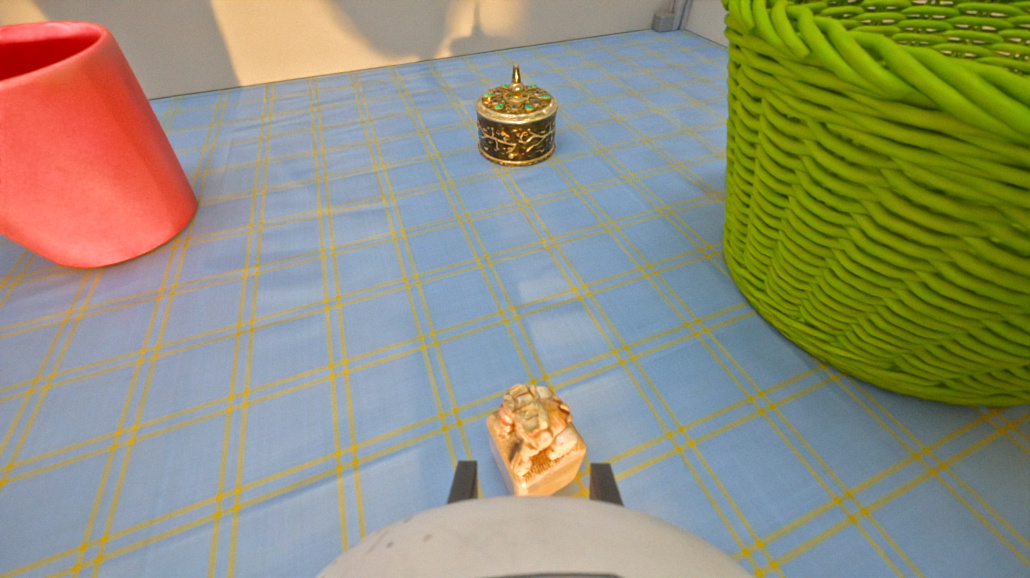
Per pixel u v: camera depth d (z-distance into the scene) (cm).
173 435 15.3
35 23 20.2
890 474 14.1
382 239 23.0
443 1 39.7
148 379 16.9
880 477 14.0
